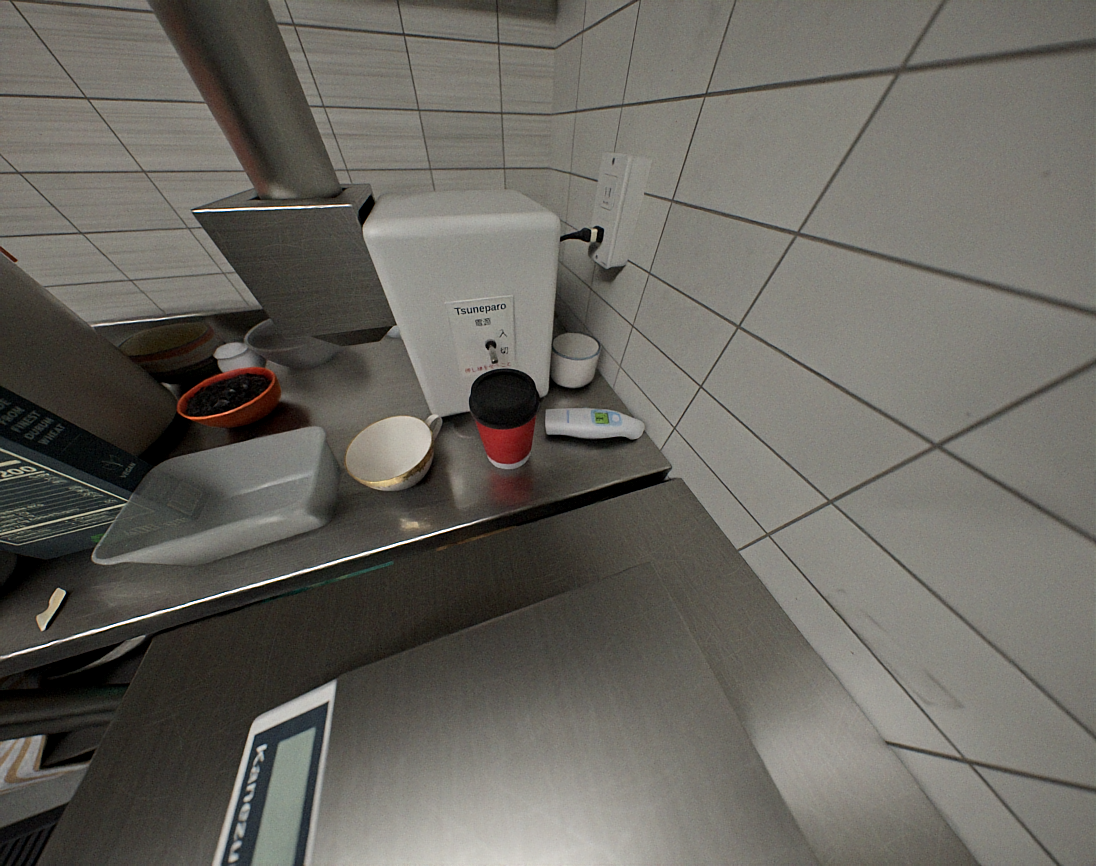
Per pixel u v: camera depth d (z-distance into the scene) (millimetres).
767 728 213
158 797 188
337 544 304
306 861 132
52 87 356
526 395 301
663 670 163
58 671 707
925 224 147
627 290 402
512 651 168
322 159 249
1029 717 147
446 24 410
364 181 502
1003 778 159
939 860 175
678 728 147
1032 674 143
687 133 264
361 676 159
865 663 213
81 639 248
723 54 221
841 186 173
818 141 179
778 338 225
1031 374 127
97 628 251
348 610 262
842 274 181
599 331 505
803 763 202
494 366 373
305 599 268
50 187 409
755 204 221
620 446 405
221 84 196
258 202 232
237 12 183
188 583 276
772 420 243
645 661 166
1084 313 114
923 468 165
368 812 128
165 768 196
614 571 289
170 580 278
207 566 287
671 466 383
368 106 442
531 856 120
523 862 119
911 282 155
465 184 546
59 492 243
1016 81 118
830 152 175
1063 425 123
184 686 225
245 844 149
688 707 152
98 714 517
